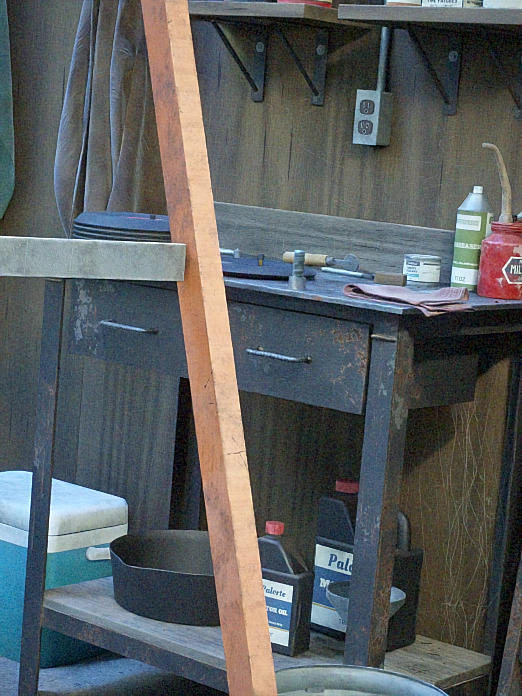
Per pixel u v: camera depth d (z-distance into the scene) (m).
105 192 3.728
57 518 3.624
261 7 3.312
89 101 3.725
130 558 3.538
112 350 3.267
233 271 3.053
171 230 1.510
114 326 3.203
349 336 2.905
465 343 3.108
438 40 3.319
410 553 3.238
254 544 1.454
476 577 3.318
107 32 3.699
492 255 3.067
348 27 3.423
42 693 3.495
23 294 4.105
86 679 3.622
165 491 3.836
